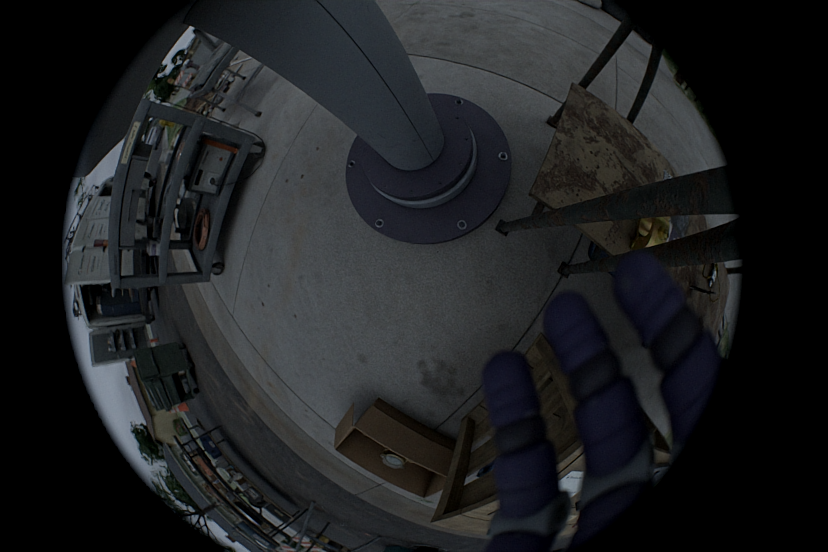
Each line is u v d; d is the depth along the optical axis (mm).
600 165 285
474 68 603
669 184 50
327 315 819
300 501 1209
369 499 844
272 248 922
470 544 570
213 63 493
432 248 684
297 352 889
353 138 772
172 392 1224
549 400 353
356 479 862
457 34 605
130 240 403
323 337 831
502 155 549
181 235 1099
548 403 349
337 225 795
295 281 872
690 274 175
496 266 622
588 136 288
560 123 309
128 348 1357
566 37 407
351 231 775
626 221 271
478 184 588
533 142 562
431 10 629
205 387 1596
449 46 625
